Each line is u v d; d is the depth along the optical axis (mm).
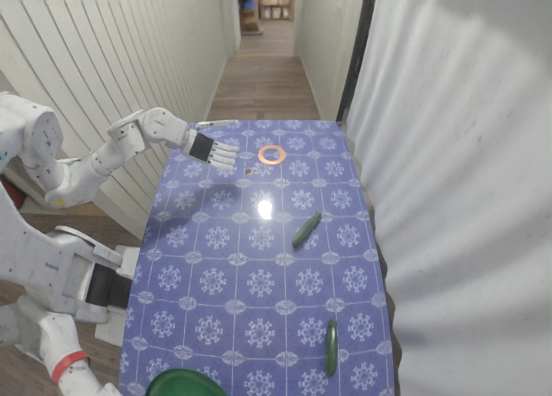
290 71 2732
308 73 2544
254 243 579
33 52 310
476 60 194
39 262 267
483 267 216
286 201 652
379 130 566
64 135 492
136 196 948
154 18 909
